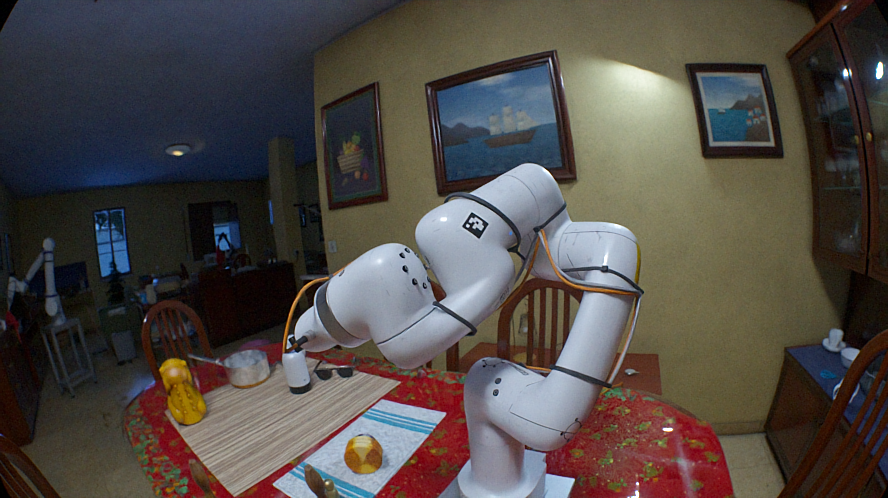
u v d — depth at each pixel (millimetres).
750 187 1022
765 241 1012
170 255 5382
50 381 1648
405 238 2007
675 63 1095
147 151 3198
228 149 4327
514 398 329
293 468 556
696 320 1239
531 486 397
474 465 405
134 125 2320
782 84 812
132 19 967
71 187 3070
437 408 795
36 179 2016
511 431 322
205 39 1548
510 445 380
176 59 1618
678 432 516
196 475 337
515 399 327
